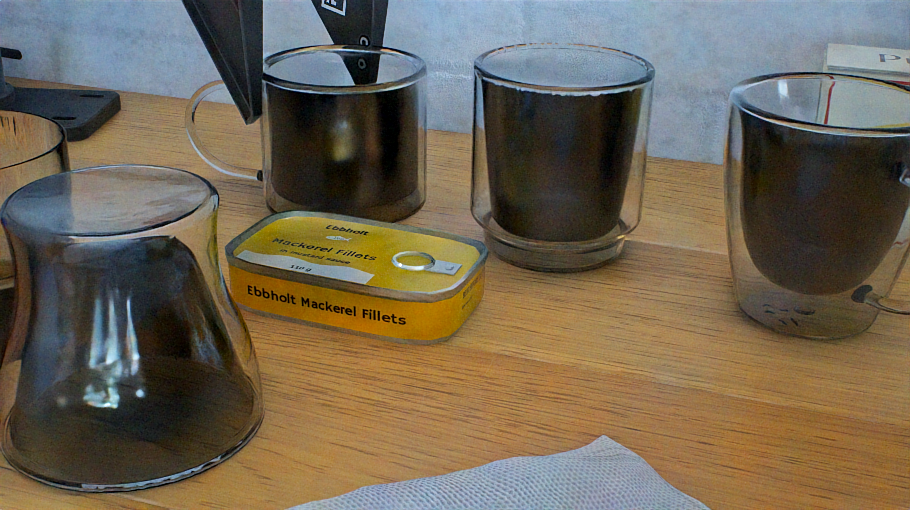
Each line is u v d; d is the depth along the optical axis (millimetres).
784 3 617
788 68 630
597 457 358
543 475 340
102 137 682
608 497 344
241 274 469
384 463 377
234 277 473
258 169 636
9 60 802
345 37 612
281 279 460
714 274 519
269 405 409
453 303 450
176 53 755
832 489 369
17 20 786
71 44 779
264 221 505
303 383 423
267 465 375
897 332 470
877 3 602
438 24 687
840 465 381
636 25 648
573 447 388
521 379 429
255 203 589
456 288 447
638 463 366
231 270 473
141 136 685
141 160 646
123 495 359
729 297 498
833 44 556
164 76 765
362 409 408
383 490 317
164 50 757
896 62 525
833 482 372
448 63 694
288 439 389
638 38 650
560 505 334
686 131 662
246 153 660
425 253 476
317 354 444
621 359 445
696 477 373
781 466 380
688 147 665
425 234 500
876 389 428
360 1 597
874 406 416
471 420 402
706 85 648
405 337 450
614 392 422
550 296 495
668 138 667
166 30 751
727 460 383
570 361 443
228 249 476
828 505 361
